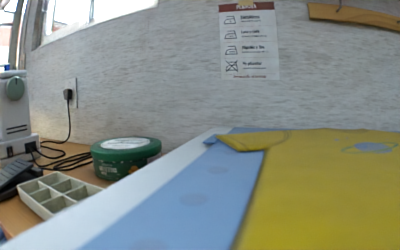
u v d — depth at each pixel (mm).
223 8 562
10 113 472
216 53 590
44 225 139
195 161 292
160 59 646
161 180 256
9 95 450
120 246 119
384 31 414
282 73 541
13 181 351
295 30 511
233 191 201
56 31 864
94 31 719
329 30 479
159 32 635
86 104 773
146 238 130
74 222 154
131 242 125
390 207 117
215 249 120
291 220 137
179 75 634
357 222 115
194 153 365
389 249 74
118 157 444
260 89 567
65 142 820
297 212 145
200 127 636
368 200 138
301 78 527
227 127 592
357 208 132
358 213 125
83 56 751
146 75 669
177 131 661
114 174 450
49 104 864
